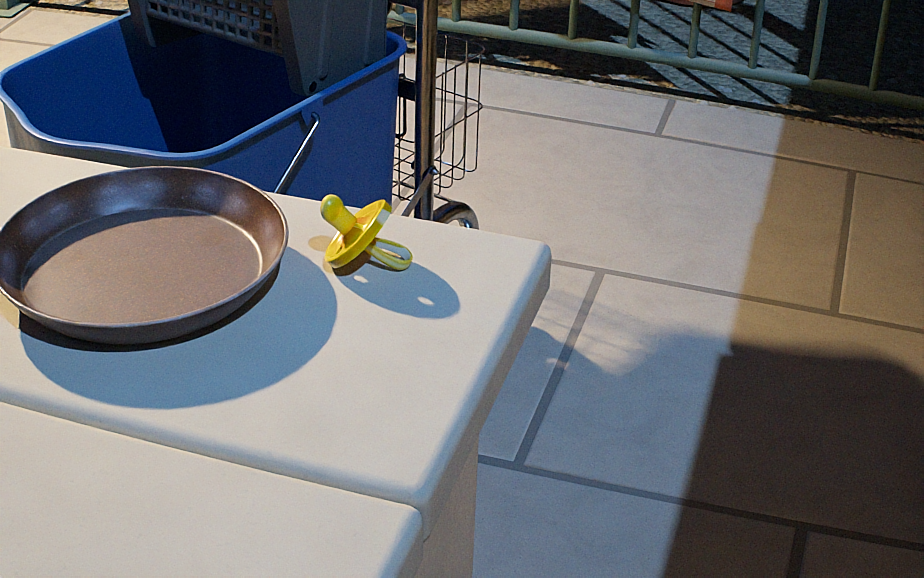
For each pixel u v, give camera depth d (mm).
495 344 752
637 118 2147
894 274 1787
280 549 612
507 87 2224
